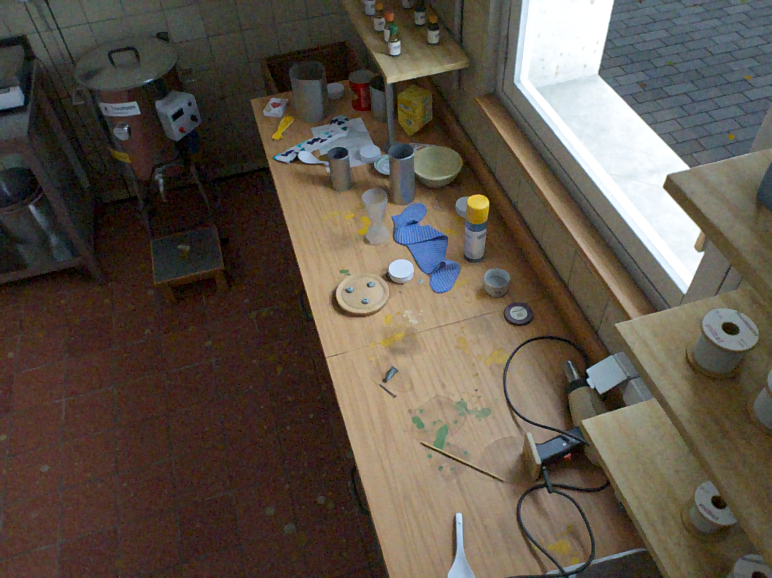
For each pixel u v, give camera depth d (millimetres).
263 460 2415
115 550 2222
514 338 1620
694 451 776
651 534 958
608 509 1328
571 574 1213
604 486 1338
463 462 1410
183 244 2944
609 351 1504
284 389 2614
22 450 2488
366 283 1738
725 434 776
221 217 3305
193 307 2920
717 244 644
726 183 680
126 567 2182
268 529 2245
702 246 1055
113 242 3221
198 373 2684
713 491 933
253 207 3344
